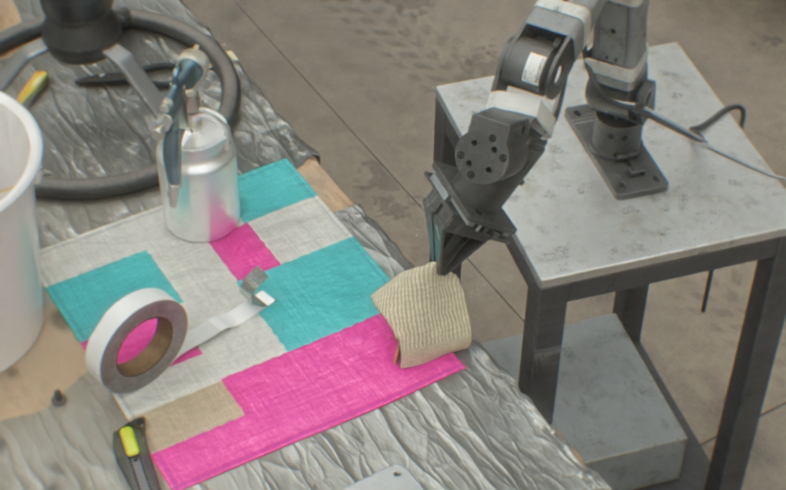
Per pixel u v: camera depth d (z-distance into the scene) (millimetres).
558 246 2074
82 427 1855
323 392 1895
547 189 2152
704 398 2961
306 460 1825
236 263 2047
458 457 1830
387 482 1798
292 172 2172
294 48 3699
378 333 1963
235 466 1815
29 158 1791
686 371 3008
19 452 1828
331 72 3637
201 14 3788
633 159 2183
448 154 2350
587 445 2465
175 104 1887
